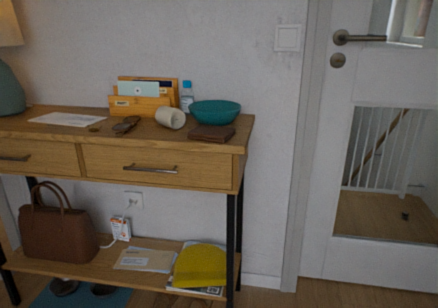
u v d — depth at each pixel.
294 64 0.979
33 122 0.964
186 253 1.192
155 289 1.093
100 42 1.060
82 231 1.154
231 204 0.897
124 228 1.300
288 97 1.023
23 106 1.055
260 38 0.966
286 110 1.041
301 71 0.983
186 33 0.999
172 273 1.140
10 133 0.885
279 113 1.049
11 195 1.415
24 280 1.403
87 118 0.996
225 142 0.801
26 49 1.117
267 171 1.143
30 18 1.069
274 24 0.943
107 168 0.911
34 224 1.163
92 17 1.031
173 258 1.220
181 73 1.053
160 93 1.022
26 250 1.206
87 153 0.902
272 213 1.211
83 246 1.164
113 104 1.023
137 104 1.008
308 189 1.135
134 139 0.823
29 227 1.154
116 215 1.353
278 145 1.095
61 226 1.141
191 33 0.996
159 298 1.294
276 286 1.354
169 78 1.039
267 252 1.290
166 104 0.991
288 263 1.276
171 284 1.091
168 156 0.859
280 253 1.281
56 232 1.153
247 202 1.211
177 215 1.295
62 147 0.909
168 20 0.992
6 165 0.974
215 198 1.229
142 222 1.343
